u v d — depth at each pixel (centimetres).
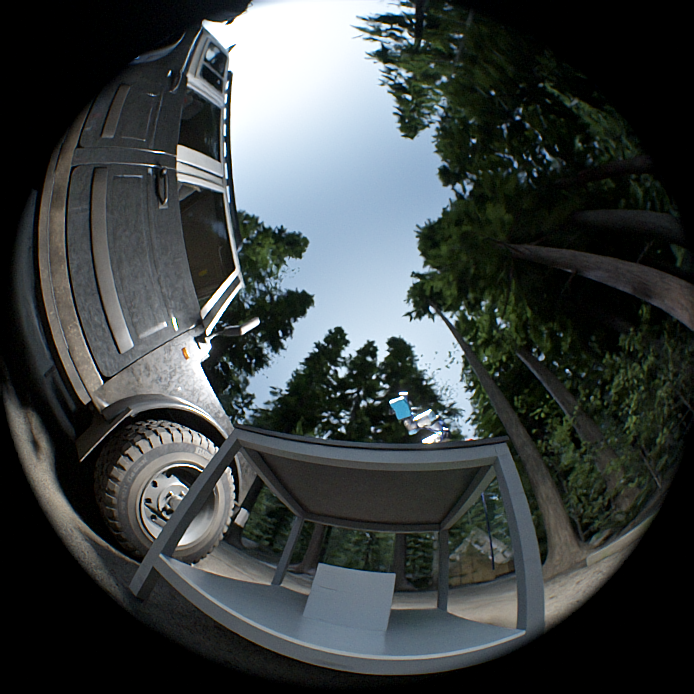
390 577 33.1
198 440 73.7
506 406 370.6
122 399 47.2
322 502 86.9
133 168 35.4
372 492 70.6
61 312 20.4
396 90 690.0
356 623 18.1
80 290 28.5
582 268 186.9
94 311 36.4
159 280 69.0
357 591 29.5
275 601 26.5
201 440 75.4
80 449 19.3
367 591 29.2
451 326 856.5
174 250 75.6
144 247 57.3
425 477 59.7
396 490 66.9
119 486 27.3
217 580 23.4
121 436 41.8
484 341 469.0
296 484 81.0
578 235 256.9
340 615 21.1
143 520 29.5
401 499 70.6
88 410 69.6
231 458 58.3
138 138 27.9
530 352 491.8
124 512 23.3
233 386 774.1
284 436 63.2
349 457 54.6
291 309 1378.0
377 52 367.4
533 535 18.7
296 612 21.8
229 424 111.9
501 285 429.7
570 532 77.0
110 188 28.6
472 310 662.5
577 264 197.3
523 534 20.4
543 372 396.6
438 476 58.4
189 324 89.5
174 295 79.1
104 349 41.4
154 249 63.2
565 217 252.5
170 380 75.1
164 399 65.3
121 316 49.5
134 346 56.7
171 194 64.3
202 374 96.6
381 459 52.5
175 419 87.5
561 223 276.6
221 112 77.1
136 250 53.2
